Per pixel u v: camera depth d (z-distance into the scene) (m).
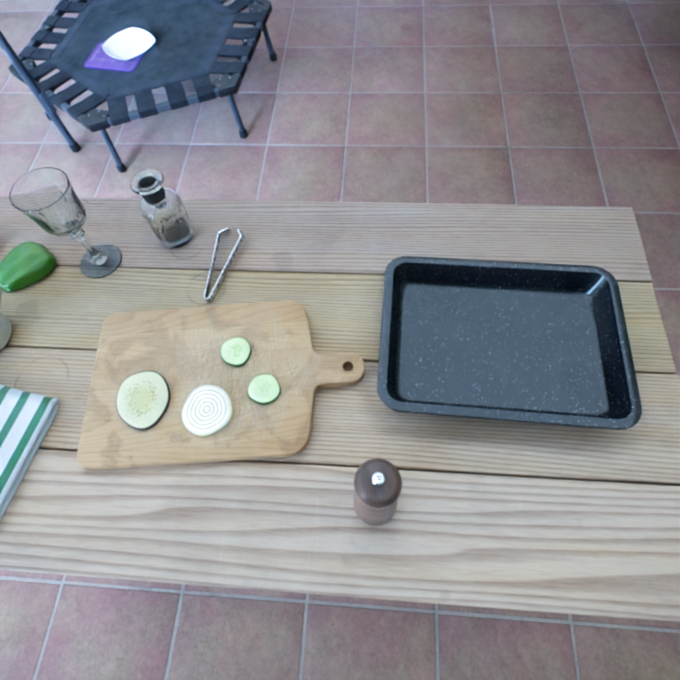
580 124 2.092
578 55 2.306
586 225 0.784
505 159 2.020
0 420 0.662
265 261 0.783
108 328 0.717
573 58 2.297
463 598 0.551
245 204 0.841
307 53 2.415
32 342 0.733
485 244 0.777
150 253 0.802
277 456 0.626
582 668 1.212
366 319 0.723
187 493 0.619
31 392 0.695
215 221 0.827
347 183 2.001
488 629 1.260
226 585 0.569
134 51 2.049
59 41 2.123
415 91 2.244
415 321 0.715
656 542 0.567
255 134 2.164
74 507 0.618
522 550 0.570
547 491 0.599
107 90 1.953
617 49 2.312
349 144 2.106
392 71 2.319
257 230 0.813
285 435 0.630
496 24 2.448
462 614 1.279
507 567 0.563
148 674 1.251
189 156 2.120
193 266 0.785
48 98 1.938
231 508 0.608
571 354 0.679
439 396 0.660
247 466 0.632
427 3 2.562
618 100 2.150
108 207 0.853
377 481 0.441
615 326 0.652
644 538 0.570
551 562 0.563
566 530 0.578
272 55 2.370
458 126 2.124
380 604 1.298
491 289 0.731
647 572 0.554
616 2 2.484
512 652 1.235
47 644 1.293
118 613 1.319
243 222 0.823
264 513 0.604
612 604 0.541
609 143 2.033
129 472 0.636
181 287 0.766
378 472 0.445
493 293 0.730
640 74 2.222
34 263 0.771
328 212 0.823
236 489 0.619
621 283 0.730
